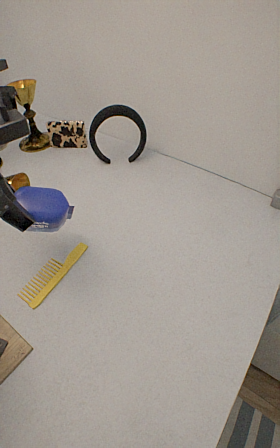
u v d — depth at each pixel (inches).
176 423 12.15
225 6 16.41
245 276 18.26
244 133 21.95
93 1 21.83
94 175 26.94
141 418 12.35
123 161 28.66
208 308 16.66
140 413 12.51
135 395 13.14
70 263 19.08
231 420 35.75
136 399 13.00
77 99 32.13
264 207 23.30
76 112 33.94
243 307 16.59
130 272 18.76
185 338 15.33
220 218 22.37
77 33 25.25
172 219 22.36
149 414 12.47
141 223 22.09
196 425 12.05
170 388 13.35
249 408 36.74
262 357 35.58
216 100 21.55
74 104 33.11
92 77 28.21
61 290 17.76
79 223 22.20
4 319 15.87
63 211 14.76
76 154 29.95
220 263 19.12
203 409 12.55
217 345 14.93
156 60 22.34
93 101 30.70
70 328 15.86
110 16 21.90
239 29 16.82
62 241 20.84
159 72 23.01
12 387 13.33
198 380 13.59
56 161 29.04
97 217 22.66
